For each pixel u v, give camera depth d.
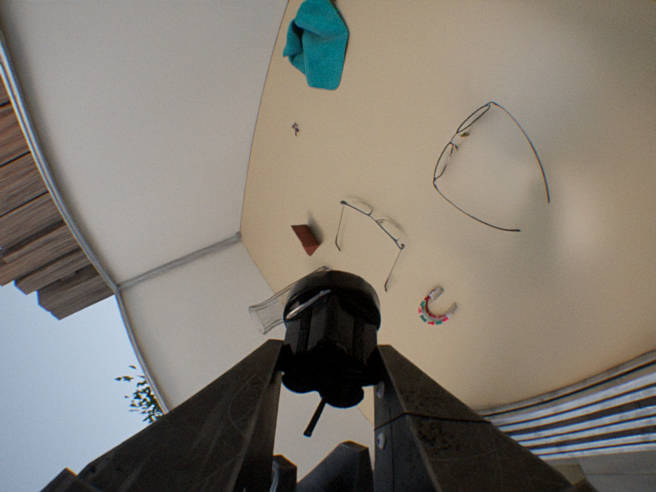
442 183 0.329
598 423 0.139
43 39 0.139
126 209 0.564
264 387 0.057
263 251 0.897
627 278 0.138
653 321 0.106
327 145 0.477
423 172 0.347
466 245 0.330
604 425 0.132
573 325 0.211
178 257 0.886
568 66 0.132
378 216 0.445
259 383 0.058
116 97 0.336
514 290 0.284
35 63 0.154
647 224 0.109
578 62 0.120
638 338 0.123
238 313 0.873
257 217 0.839
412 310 0.453
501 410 0.316
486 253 0.307
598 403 0.145
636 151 0.103
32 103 0.194
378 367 0.079
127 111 0.379
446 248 0.358
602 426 0.134
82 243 0.495
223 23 0.360
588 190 0.168
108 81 0.297
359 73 0.357
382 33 0.292
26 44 0.122
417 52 0.271
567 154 0.178
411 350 0.488
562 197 0.199
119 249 0.640
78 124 0.307
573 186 0.183
